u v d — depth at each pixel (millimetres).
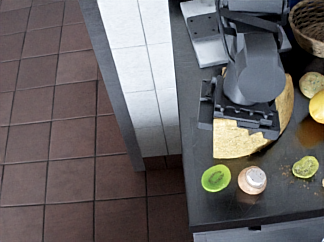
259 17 580
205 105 671
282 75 530
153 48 1320
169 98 1514
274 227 941
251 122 628
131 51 1326
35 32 2451
